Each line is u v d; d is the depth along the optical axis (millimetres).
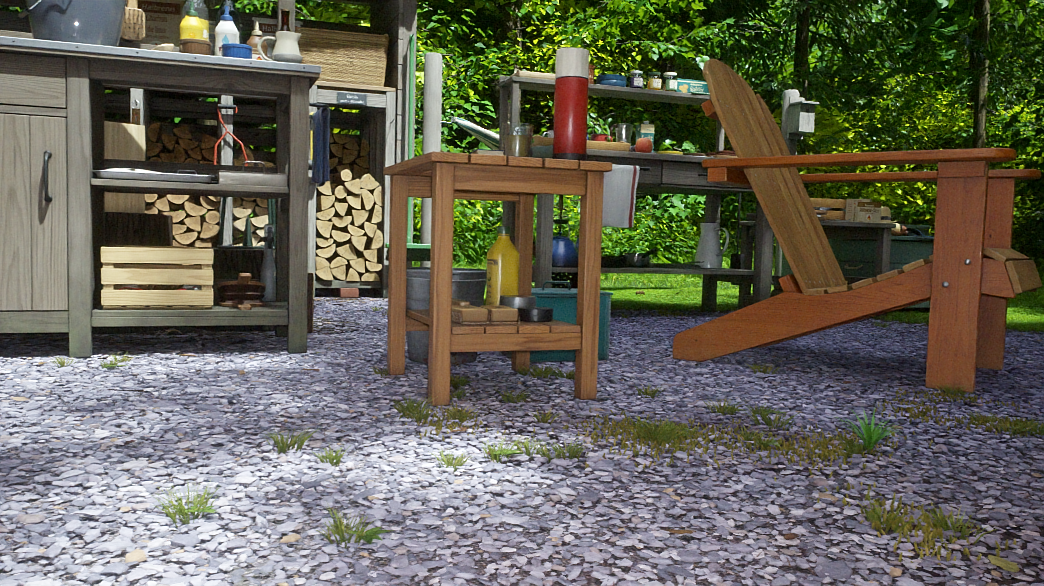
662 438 1563
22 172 2364
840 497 1280
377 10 5607
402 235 2257
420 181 2271
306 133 2612
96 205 2622
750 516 1210
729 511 1215
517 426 1703
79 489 1226
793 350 3077
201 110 5470
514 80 4166
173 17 5112
